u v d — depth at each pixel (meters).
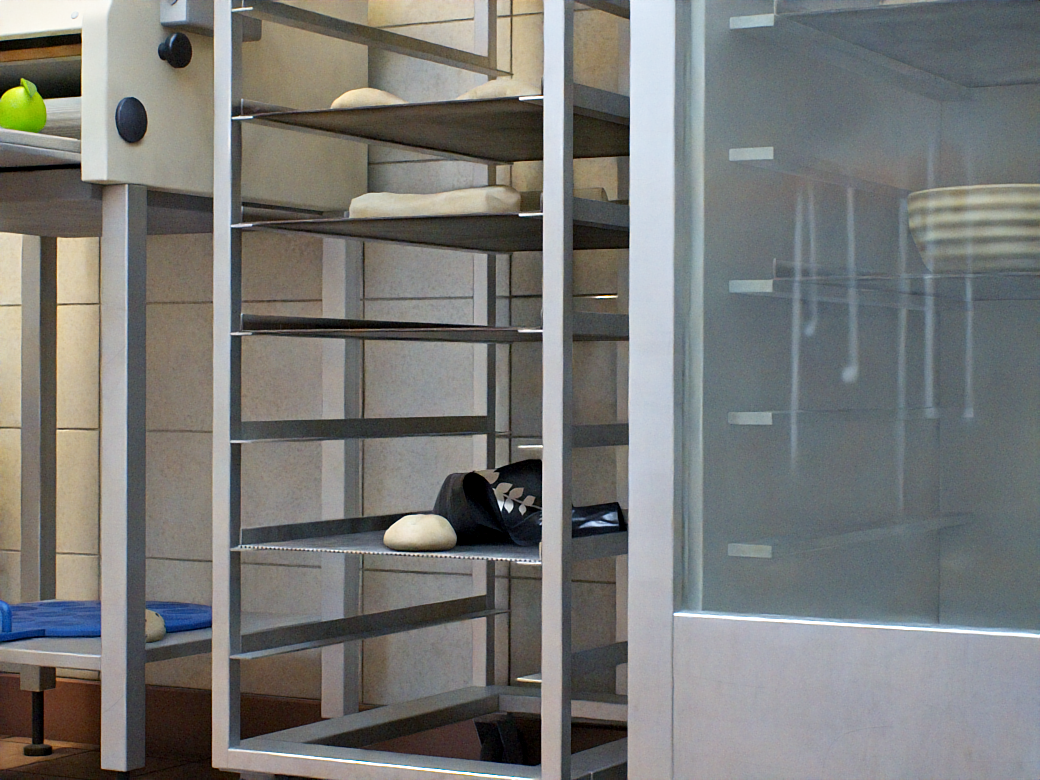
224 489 2.564
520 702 3.002
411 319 3.229
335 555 3.127
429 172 3.214
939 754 1.973
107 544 2.714
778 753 2.048
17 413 3.595
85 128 2.679
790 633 2.042
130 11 2.703
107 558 2.714
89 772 3.261
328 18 2.735
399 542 2.473
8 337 3.604
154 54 2.744
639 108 2.117
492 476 2.693
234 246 2.567
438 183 3.207
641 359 2.116
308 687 3.318
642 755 2.116
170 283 3.444
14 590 3.598
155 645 2.826
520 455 3.142
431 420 2.953
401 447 3.238
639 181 2.117
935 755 1.975
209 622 3.031
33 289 3.397
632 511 2.121
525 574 3.137
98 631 2.916
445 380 3.201
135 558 2.716
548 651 2.357
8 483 3.604
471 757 3.173
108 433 2.713
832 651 2.022
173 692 3.433
